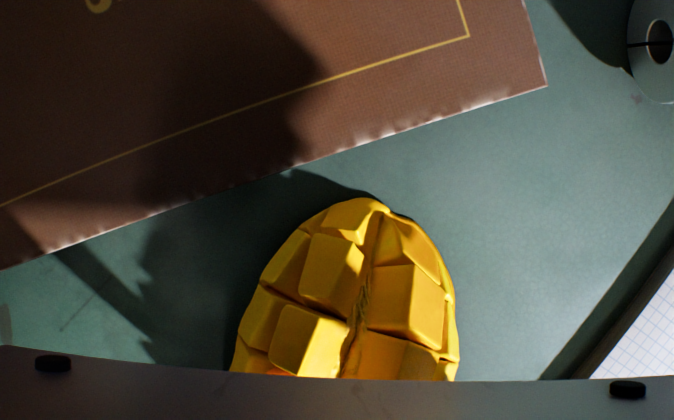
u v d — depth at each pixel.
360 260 0.155
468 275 0.177
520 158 0.168
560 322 0.182
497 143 0.167
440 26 0.126
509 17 0.126
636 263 0.177
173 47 0.126
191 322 0.180
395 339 0.147
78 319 0.179
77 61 0.127
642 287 0.178
